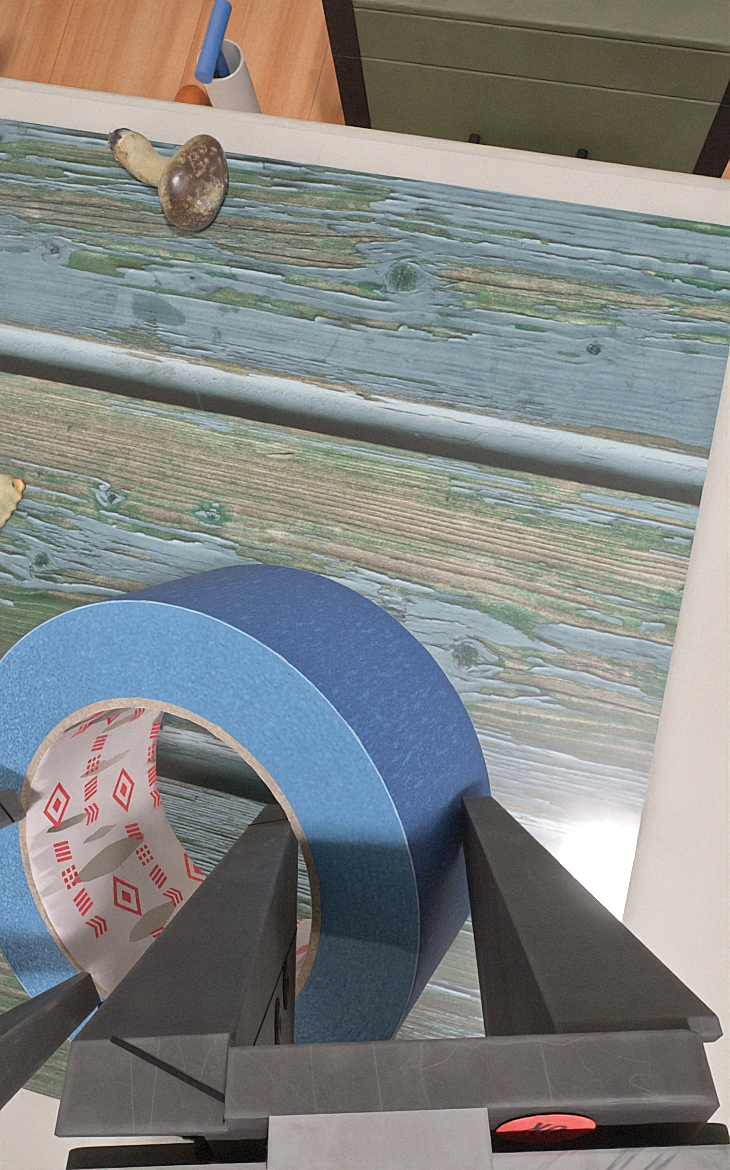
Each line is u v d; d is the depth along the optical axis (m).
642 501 0.364
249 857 0.166
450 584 0.367
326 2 0.876
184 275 0.401
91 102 0.424
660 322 0.374
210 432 0.388
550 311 0.380
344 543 0.374
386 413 0.381
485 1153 0.092
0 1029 0.177
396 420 0.380
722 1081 0.331
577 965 0.118
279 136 0.410
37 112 0.426
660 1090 0.095
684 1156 0.095
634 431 0.369
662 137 0.953
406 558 0.371
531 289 0.383
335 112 1.235
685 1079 0.096
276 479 0.382
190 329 0.397
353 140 0.406
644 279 0.378
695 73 0.858
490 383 0.378
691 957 0.339
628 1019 0.105
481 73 0.924
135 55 1.283
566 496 0.368
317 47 1.253
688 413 0.367
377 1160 0.092
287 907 0.172
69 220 0.412
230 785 0.364
